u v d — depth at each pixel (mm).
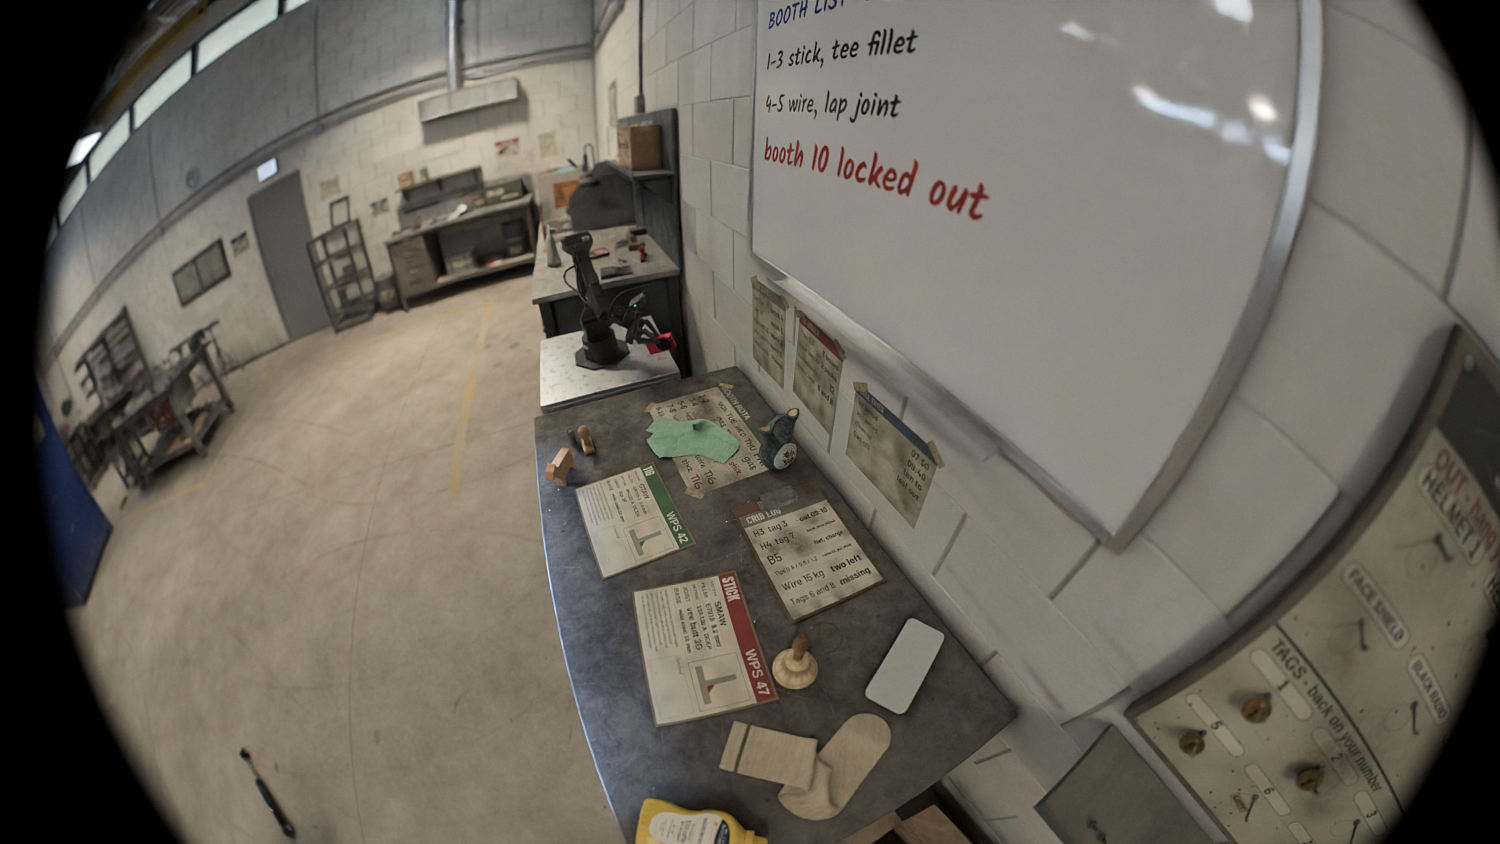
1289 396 203
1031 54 332
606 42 2820
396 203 3454
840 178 724
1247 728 184
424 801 669
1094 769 353
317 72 1889
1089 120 312
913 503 797
